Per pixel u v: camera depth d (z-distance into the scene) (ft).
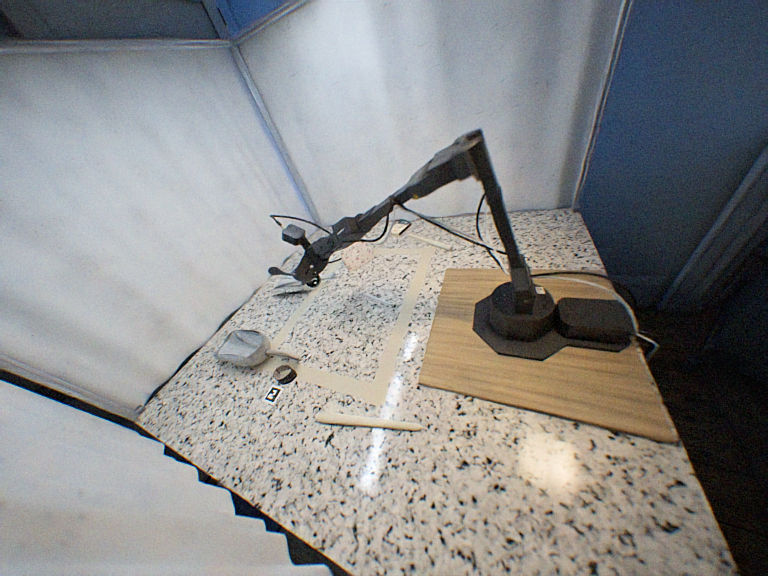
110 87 2.119
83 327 2.014
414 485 1.354
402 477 1.396
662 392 3.384
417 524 1.233
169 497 1.184
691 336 3.800
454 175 1.166
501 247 2.719
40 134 1.806
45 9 1.926
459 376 1.703
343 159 3.572
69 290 1.970
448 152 1.229
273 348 2.494
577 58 2.134
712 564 0.925
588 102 2.314
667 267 3.853
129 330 2.313
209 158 2.868
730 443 2.849
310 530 1.329
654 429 1.224
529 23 2.087
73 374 1.970
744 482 2.608
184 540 0.849
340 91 3.004
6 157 1.675
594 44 2.051
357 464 1.507
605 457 1.229
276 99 3.328
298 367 2.216
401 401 1.727
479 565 1.079
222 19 3.109
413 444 1.506
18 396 1.353
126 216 2.260
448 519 1.216
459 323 2.043
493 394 1.555
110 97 2.112
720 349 2.994
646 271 4.010
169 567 0.674
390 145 3.198
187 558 0.821
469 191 3.303
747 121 2.590
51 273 1.885
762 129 2.589
